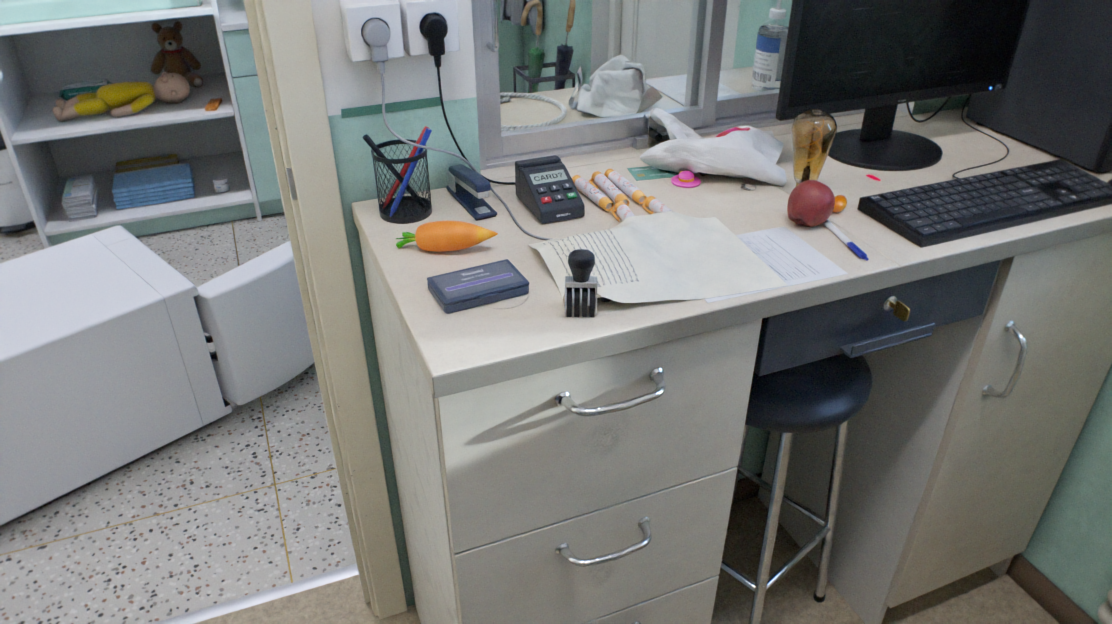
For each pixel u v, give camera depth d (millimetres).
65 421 1946
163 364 2080
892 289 1122
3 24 2700
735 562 1867
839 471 1559
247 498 2031
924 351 1401
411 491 1337
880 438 1557
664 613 1312
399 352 1105
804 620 1733
